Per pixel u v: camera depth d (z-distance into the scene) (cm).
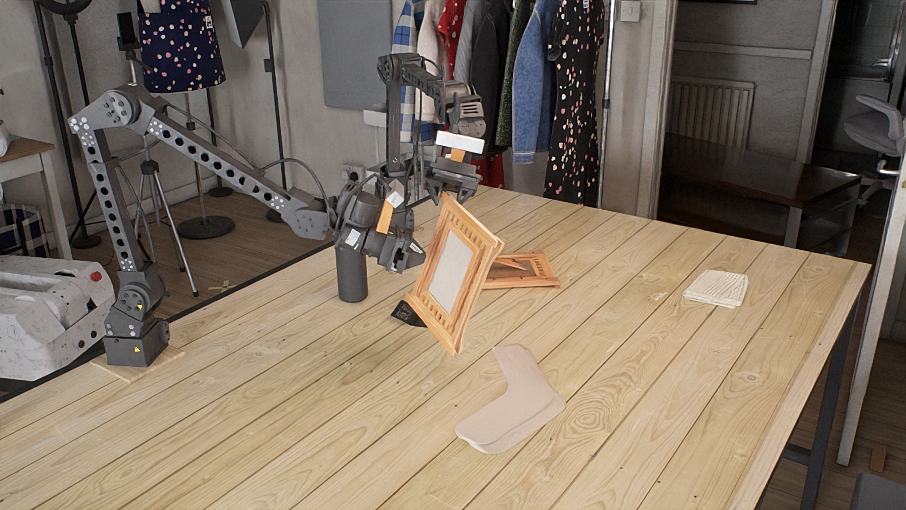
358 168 462.6
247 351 172.2
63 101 425.6
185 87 417.5
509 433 143.6
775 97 480.1
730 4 475.4
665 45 348.9
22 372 295.9
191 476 134.1
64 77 423.3
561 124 323.4
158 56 408.3
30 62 412.3
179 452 140.1
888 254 233.6
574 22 314.1
